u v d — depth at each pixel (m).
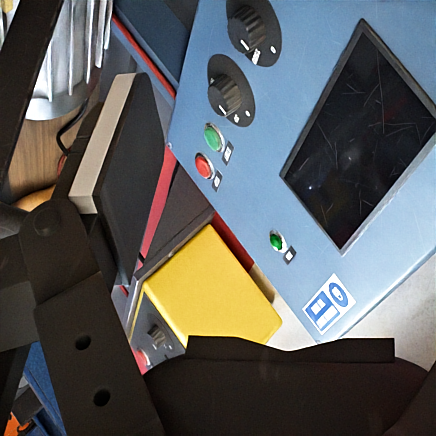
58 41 0.598
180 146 0.783
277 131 0.613
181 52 0.814
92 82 0.701
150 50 0.808
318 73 0.528
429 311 0.773
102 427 0.078
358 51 0.474
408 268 0.557
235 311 0.980
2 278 0.112
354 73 0.489
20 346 0.122
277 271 0.746
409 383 0.080
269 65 0.572
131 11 0.821
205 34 0.626
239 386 0.085
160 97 1.049
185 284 0.977
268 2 0.531
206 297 0.977
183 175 1.028
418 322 0.802
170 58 0.806
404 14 0.427
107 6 0.646
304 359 0.087
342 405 0.080
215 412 0.083
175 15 0.896
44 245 0.108
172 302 0.961
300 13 0.508
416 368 0.083
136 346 1.160
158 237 0.977
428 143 0.463
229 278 0.998
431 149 0.464
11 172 1.103
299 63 0.540
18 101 0.358
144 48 0.818
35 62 0.370
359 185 0.550
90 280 0.094
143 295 0.976
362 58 0.474
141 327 1.072
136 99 0.135
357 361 0.085
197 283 0.983
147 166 0.142
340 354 0.086
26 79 0.365
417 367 0.083
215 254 1.008
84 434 0.077
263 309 0.993
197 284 0.982
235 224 0.770
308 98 0.554
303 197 0.625
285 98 0.579
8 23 0.567
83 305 0.091
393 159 0.501
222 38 0.608
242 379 0.086
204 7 0.605
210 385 0.086
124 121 0.128
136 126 0.135
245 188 0.712
